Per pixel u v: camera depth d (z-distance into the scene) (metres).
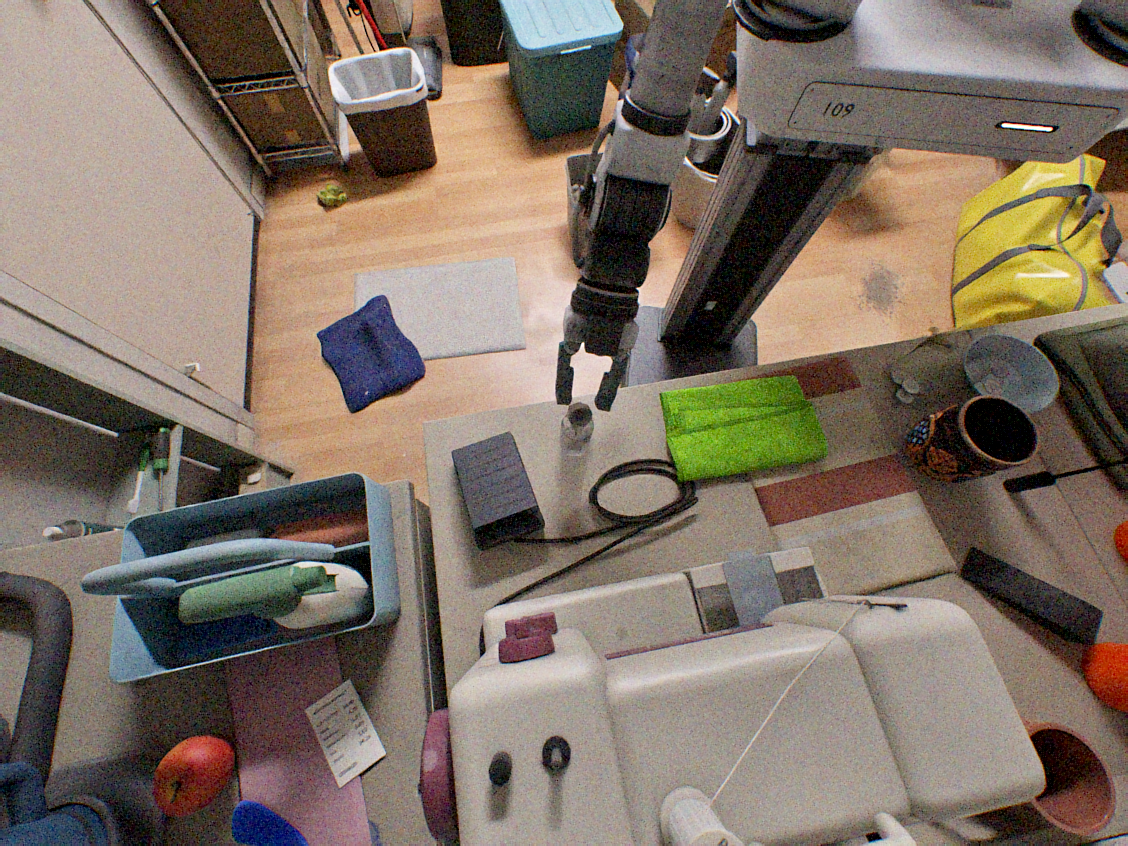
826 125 0.496
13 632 0.529
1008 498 0.557
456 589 0.524
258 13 1.458
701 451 0.561
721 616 0.437
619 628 0.434
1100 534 0.541
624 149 0.336
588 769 0.235
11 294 0.867
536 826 0.227
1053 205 1.498
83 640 0.526
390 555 0.530
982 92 0.447
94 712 0.501
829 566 0.527
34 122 0.984
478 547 0.509
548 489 0.564
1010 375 0.607
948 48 0.452
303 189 1.950
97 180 1.120
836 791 0.231
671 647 0.299
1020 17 0.468
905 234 1.850
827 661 0.252
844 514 0.550
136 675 0.458
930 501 0.556
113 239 1.137
